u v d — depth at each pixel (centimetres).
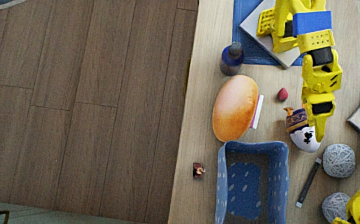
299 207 85.0
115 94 167.4
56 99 167.1
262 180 86.1
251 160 87.0
